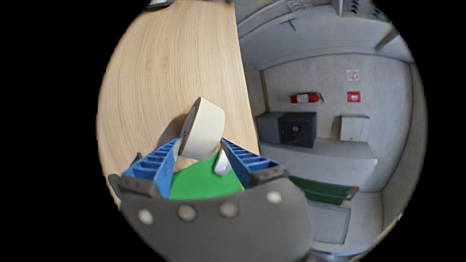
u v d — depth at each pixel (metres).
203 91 0.217
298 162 1.373
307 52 1.065
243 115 0.336
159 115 0.133
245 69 1.462
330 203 1.212
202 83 0.211
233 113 0.302
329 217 0.995
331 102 1.219
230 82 0.282
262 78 1.787
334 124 1.287
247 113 0.351
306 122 1.186
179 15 0.082
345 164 0.917
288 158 1.465
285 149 1.449
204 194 0.211
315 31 0.563
